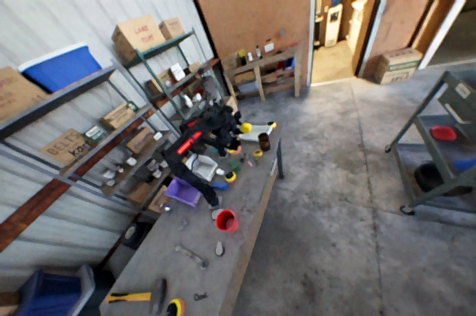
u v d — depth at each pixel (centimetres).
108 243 185.1
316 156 162.8
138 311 55.1
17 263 116.8
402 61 167.0
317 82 279.2
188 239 70.1
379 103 175.9
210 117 48.0
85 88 119.5
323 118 200.9
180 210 86.0
